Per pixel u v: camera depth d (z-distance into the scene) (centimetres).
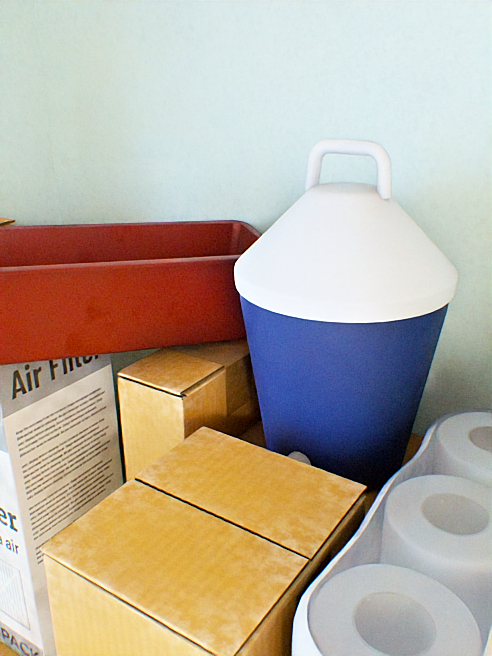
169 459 51.4
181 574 40.1
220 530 43.7
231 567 40.6
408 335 50.5
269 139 68.8
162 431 62.5
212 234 72.2
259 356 55.6
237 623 36.6
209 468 50.2
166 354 67.0
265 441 66.8
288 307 49.7
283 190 69.9
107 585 39.4
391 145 61.6
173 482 48.6
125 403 64.4
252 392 70.1
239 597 38.4
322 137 65.3
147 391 61.9
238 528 43.9
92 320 60.8
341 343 49.8
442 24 55.7
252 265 53.6
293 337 51.1
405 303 48.5
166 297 62.6
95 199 86.8
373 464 56.7
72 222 90.8
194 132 74.1
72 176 87.8
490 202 58.2
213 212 76.2
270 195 71.0
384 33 58.7
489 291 60.8
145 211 82.3
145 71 75.2
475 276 61.1
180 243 71.0
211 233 72.1
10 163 83.4
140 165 80.3
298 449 56.9
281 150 68.4
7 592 73.9
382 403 53.2
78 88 82.0
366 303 47.9
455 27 55.2
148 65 74.7
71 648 44.8
